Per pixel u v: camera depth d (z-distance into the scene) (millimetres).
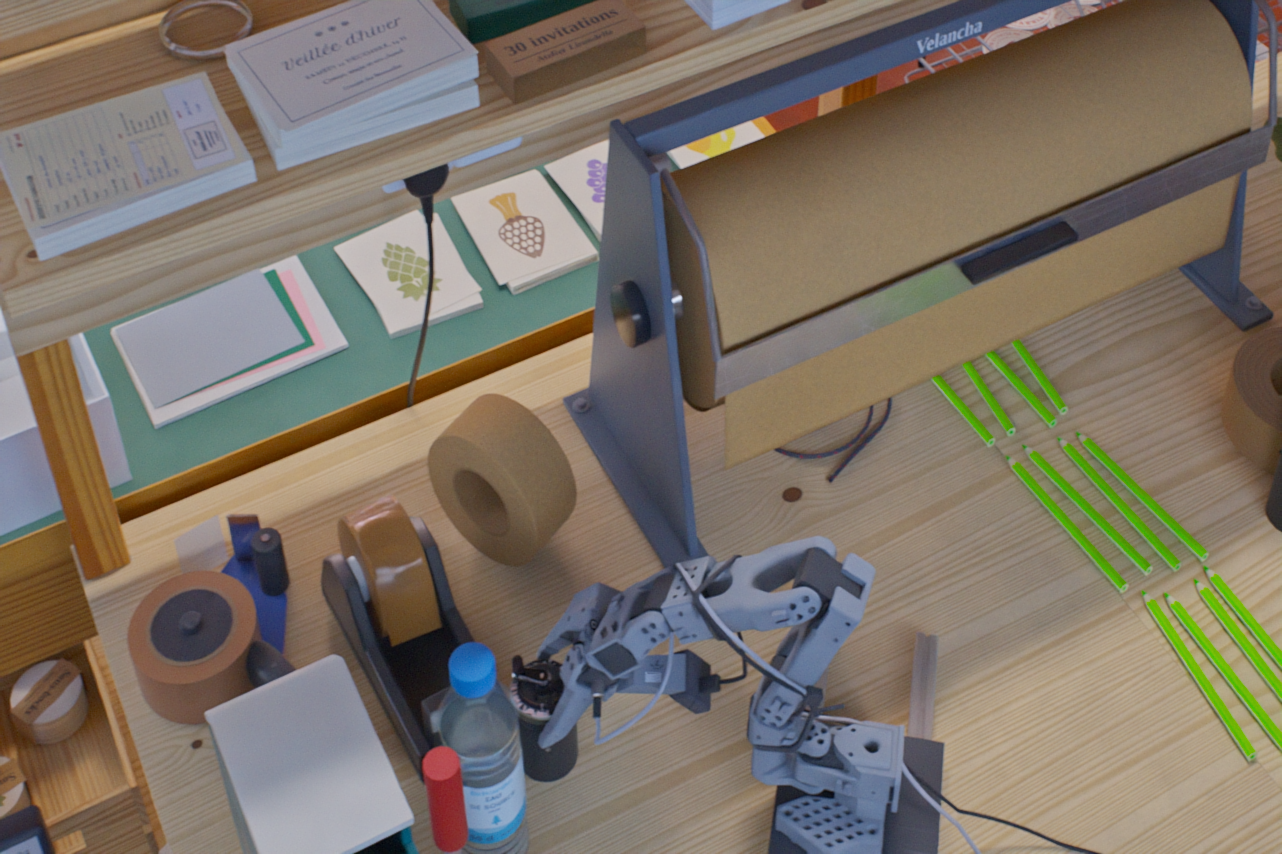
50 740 2369
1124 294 1869
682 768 1481
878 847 1382
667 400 1554
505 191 1976
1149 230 1705
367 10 1265
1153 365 1798
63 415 1503
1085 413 1753
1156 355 1807
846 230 1525
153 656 1493
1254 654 1543
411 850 1256
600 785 1470
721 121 1505
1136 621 1580
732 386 1507
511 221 1942
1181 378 1785
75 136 1195
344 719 1284
